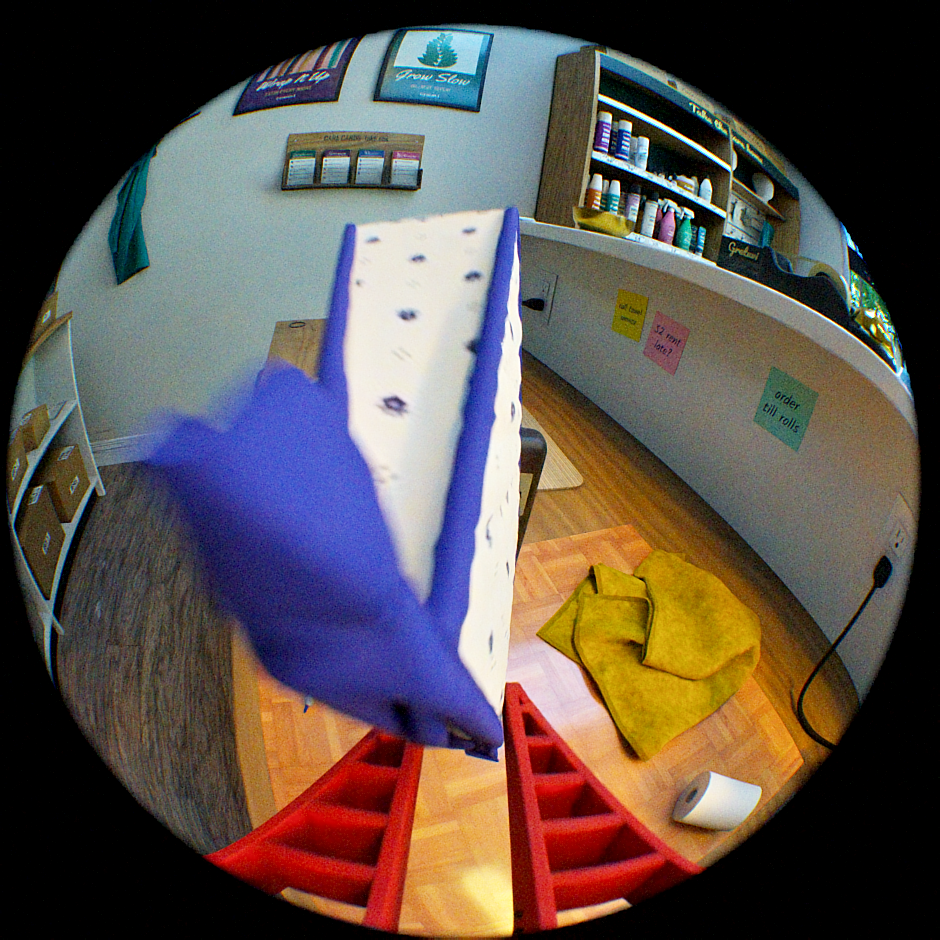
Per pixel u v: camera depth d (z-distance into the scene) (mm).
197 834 505
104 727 632
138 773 575
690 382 533
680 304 523
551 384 796
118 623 946
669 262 432
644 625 322
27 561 664
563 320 810
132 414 1497
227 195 1157
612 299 661
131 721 708
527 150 1415
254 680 259
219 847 503
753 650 285
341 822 55
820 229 1505
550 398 737
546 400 726
